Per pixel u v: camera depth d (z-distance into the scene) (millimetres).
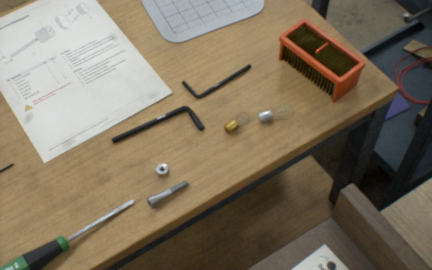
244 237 1151
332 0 2183
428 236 847
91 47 963
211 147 846
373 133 963
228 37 961
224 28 972
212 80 913
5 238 785
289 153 836
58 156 851
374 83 893
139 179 823
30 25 998
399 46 1849
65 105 900
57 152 854
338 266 717
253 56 935
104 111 890
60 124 881
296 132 852
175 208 795
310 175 1218
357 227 702
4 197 819
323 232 743
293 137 848
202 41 959
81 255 765
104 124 877
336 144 1838
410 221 861
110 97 904
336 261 720
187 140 855
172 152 845
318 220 1162
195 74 922
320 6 1460
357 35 2081
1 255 771
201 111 882
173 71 927
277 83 903
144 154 845
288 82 903
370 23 2109
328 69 847
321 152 1825
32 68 945
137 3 1015
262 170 827
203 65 931
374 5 2157
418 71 1791
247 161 830
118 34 976
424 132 1335
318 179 1212
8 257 769
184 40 959
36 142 866
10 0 2277
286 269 719
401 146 1648
